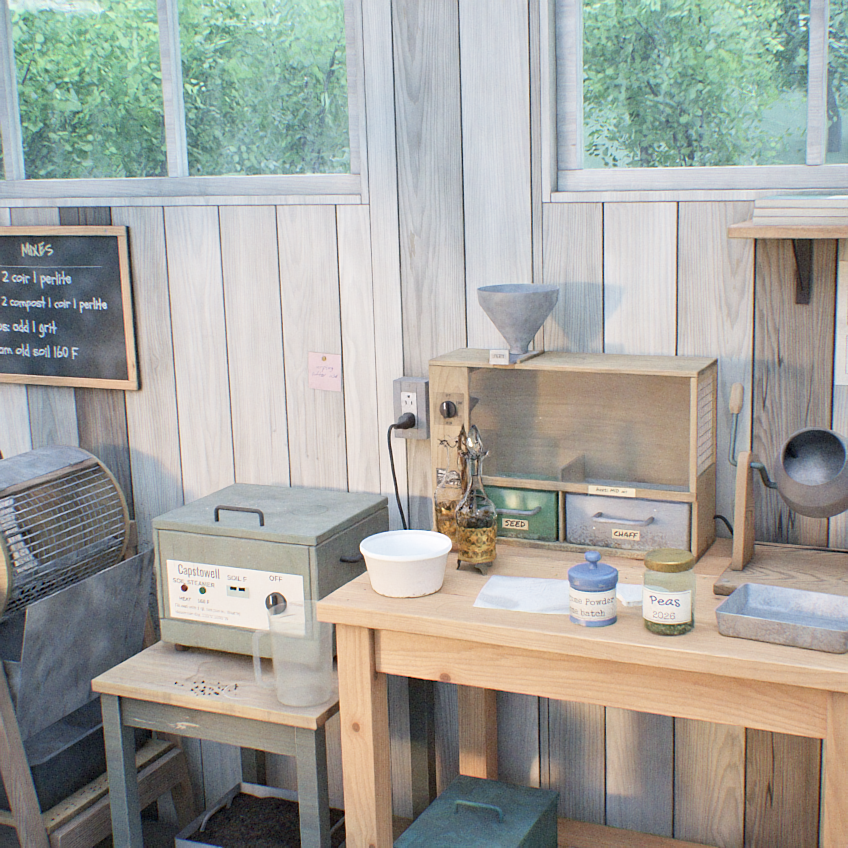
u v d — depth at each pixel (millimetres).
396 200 2717
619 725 2742
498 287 2576
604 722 2757
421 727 2835
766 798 2641
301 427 2917
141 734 3049
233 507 2594
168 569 2655
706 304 2496
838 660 1951
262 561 2558
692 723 2674
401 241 2730
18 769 2676
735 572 2285
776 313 2446
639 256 2531
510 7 2539
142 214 2979
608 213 2539
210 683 2541
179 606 2662
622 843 2677
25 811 2680
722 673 1989
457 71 2608
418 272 2728
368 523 2688
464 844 2453
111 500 2983
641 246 2526
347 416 2864
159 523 2642
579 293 2595
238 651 2624
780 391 2471
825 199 2227
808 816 2612
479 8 2565
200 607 2641
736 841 2685
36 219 3104
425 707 2821
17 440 3261
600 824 2805
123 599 2932
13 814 2696
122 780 2608
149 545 3156
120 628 2957
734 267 2461
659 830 2751
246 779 3058
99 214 3027
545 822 2587
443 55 2613
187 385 3020
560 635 2088
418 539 2376
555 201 2577
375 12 2654
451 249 2687
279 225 2840
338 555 2584
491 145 2609
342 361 2846
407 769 2979
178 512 2690
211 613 2632
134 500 3148
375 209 2740
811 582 2224
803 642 1991
